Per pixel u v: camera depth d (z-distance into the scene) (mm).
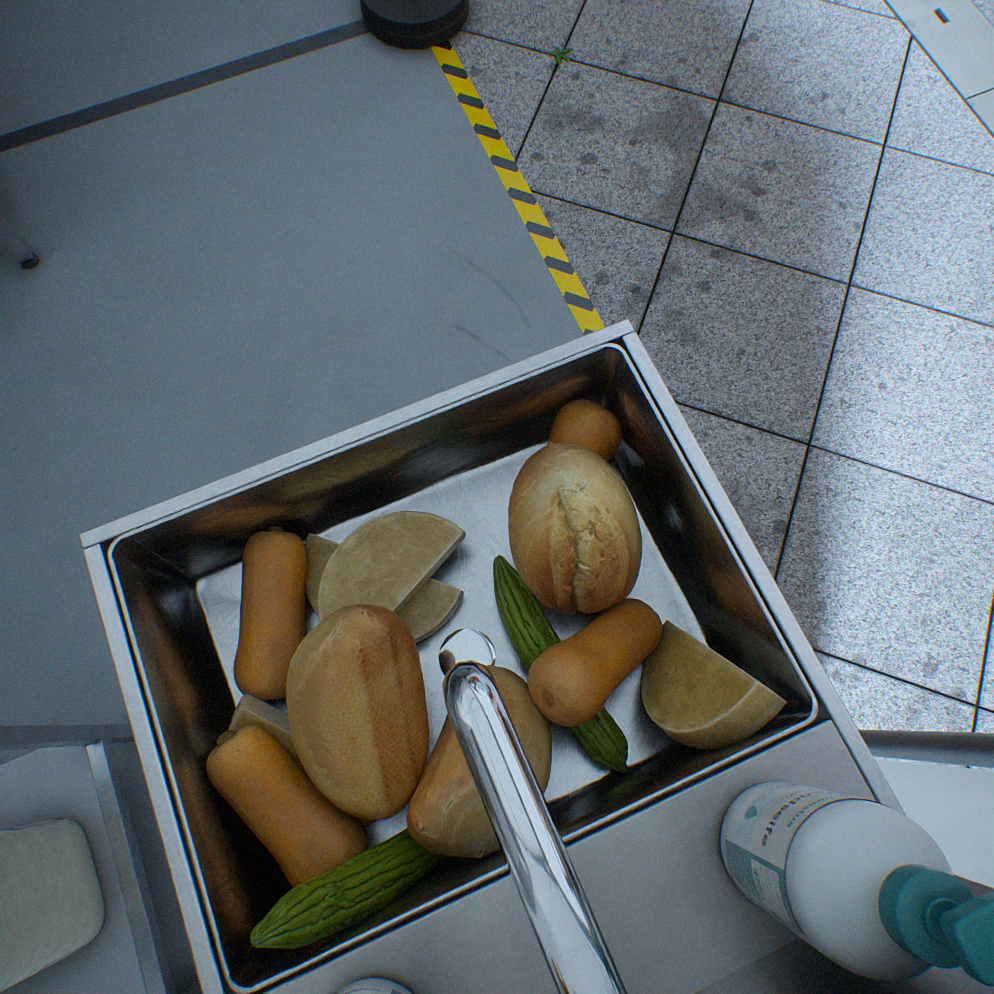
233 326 1568
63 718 1320
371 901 464
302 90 1767
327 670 469
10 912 900
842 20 1835
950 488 1459
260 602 560
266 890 516
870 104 1752
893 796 447
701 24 1832
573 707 504
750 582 488
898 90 1779
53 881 997
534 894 254
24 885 941
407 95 1762
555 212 1660
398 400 1513
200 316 1576
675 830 441
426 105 1752
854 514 1437
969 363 1539
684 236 1650
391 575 570
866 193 1673
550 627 585
